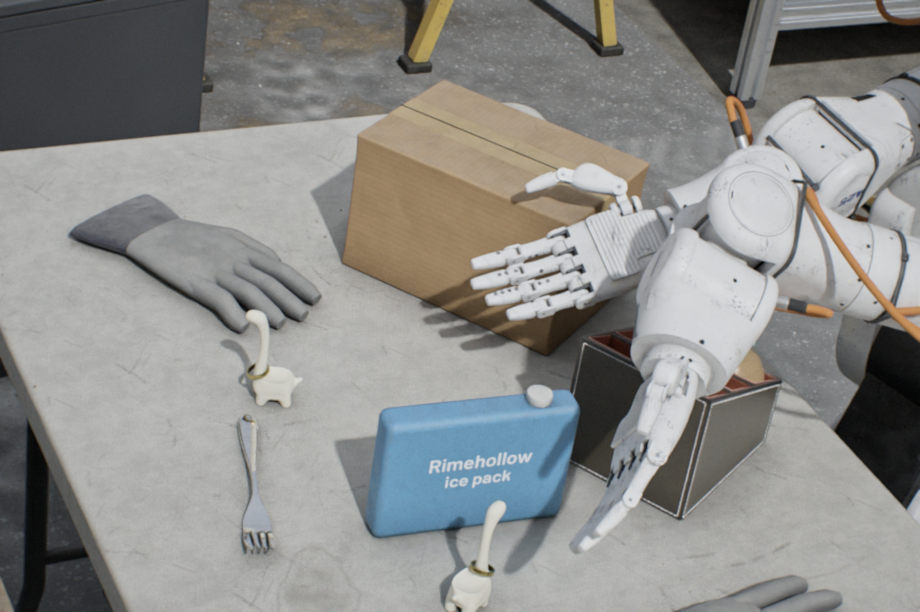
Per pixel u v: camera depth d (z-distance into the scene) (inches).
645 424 58.87
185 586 63.37
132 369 72.35
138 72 114.25
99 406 70.31
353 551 65.86
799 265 65.76
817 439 74.66
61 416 69.56
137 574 63.52
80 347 73.01
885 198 76.11
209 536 65.48
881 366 78.55
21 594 90.95
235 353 74.03
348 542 66.19
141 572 63.62
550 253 74.46
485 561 63.77
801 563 68.56
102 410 70.15
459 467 65.75
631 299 80.84
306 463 69.30
